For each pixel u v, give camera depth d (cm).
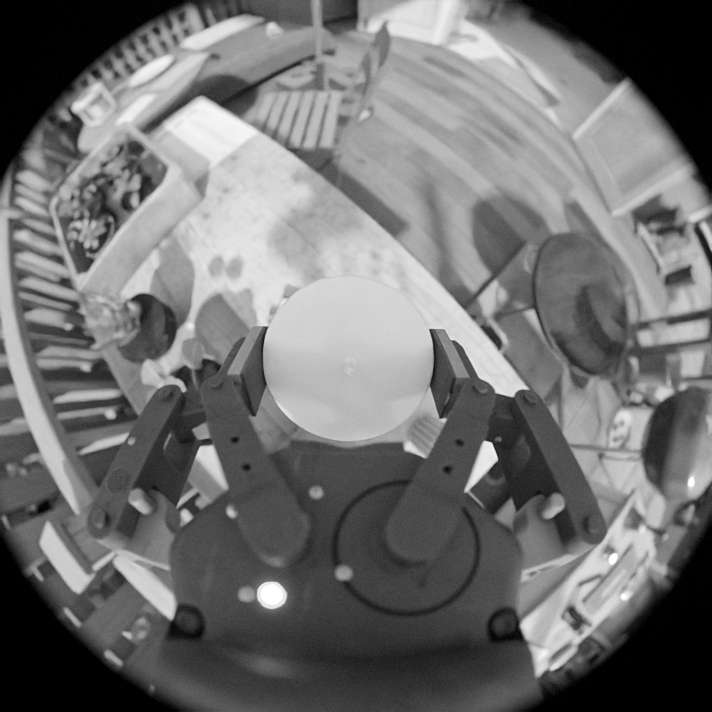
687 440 43.5
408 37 134.6
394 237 123.6
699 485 36.3
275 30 94.9
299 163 49.0
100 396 48.8
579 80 147.4
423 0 88.7
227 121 49.3
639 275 128.9
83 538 20.7
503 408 8.8
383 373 11.5
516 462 8.6
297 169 48.9
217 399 8.2
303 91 124.1
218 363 36.7
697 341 54.2
